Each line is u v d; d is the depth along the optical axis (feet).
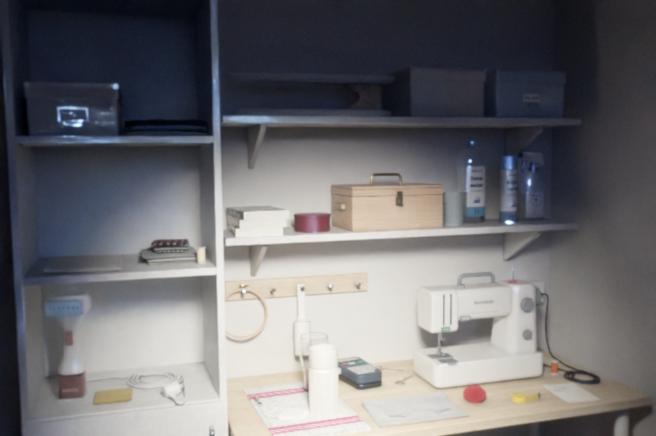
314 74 6.388
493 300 6.832
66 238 6.392
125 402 5.728
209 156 5.890
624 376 6.946
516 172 7.220
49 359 6.438
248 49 6.833
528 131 7.310
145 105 6.503
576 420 7.720
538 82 6.958
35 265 5.916
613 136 6.973
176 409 5.626
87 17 6.285
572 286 7.702
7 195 6.289
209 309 6.300
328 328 7.339
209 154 5.885
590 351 7.442
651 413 6.604
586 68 7.337
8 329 6.388
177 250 6.140
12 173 5.165
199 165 6.668
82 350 6.520
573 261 7.668
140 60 6.455
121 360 6.636
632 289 6.791
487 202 7.786
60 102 5.363
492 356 6.851
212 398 5.802
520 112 6.940
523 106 6.943
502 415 5.949
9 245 6.330
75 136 5.282
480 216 7.221
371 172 7.335
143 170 6.547
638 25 6.584
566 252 7.784
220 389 5.787
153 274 5.546
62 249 6.390
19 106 5.445
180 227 6.697
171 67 6.544
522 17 7.719
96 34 6.320
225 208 6.899
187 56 6.580
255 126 6.463
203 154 6.312
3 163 6.256
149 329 6.691
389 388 6.677
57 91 5.335
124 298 6.595
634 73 6.658
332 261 7.288
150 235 6.618
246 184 6.942
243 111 6.248
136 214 6.563
